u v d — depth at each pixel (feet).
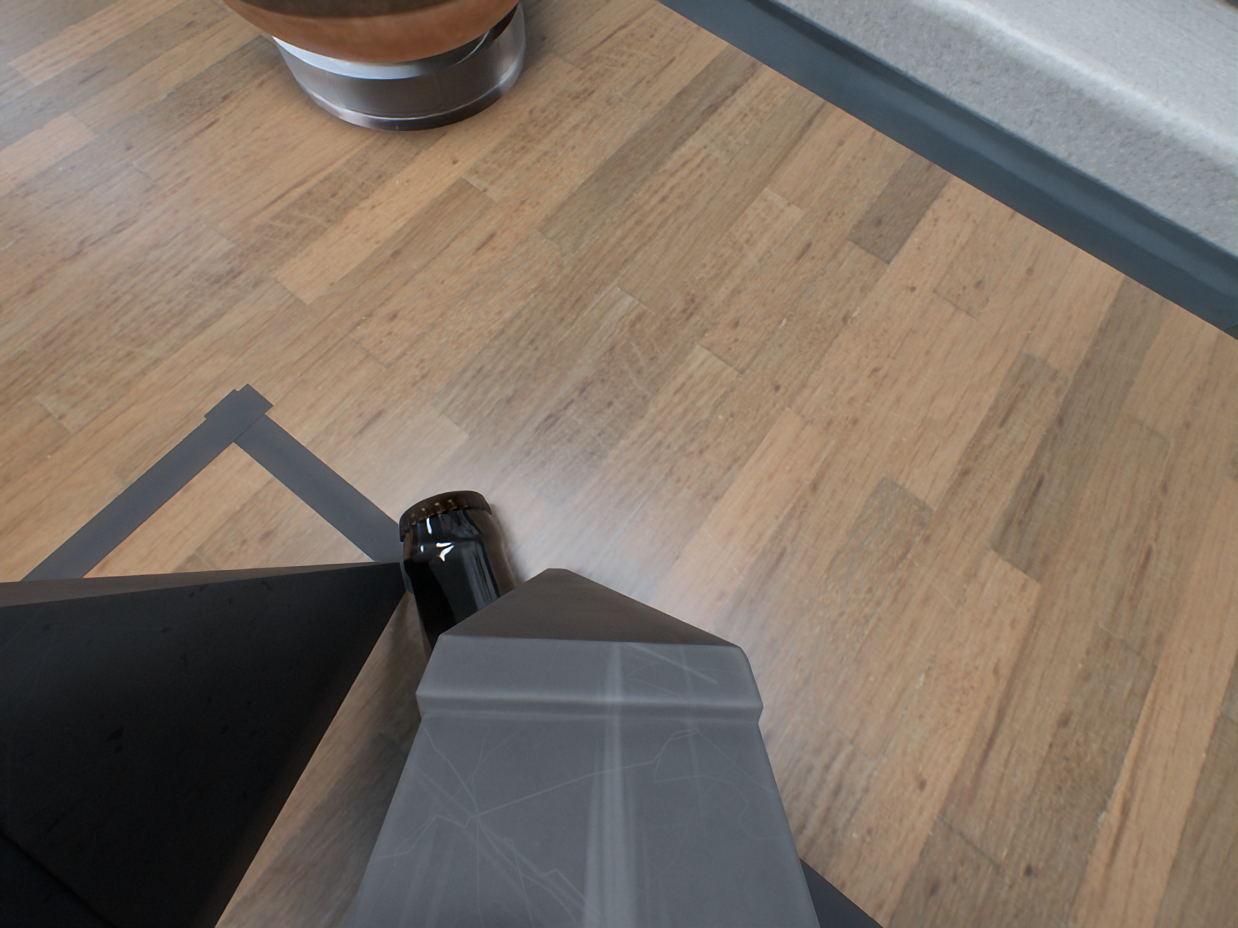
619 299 0.534
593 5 0.676
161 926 0.187
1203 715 0.436
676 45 0.661
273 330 0.500
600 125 0.610
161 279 0.511
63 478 0.444
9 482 0.441
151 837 0.180
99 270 0.510
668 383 0.507
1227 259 0.709
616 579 0.444
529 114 0.609
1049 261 0.583
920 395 0.518
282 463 0.459
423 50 0.481
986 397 0.522
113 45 0.605
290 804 0.379
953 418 0.512
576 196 0.574
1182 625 0.459
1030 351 0.543
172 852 0.190
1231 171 0.600
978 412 0.516
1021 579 0.464
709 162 0.601
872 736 0.416
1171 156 0.622
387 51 0.470
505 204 0.565
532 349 0.510
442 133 0.592
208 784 0.207
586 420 0.489
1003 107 0.689
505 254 0.544
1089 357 0.544
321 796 0.382
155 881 0.183
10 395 0.465
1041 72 0.638
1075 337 0.552
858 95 0.846
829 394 0.513
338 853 0.371
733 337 0.528
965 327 0.548
